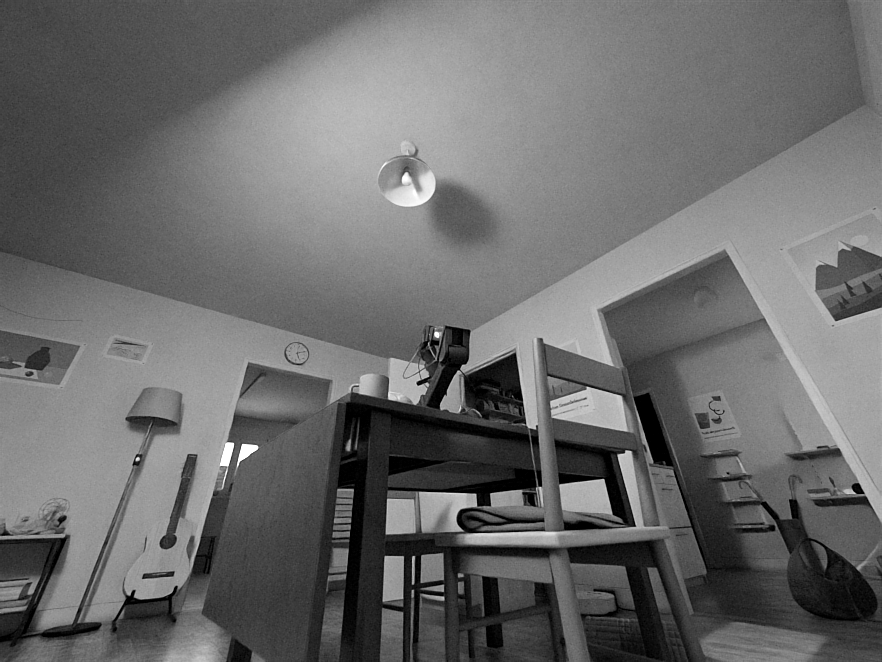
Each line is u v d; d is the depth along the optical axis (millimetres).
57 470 2558
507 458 1089
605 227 2833
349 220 2681
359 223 2710
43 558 2362
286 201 2509
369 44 1719
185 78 1819
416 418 914
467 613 1549
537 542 651
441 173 2354
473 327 4170
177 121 2005
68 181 2313
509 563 716
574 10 1631
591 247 3033
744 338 4299
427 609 2413
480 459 1017
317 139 2123
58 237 2732
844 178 2024
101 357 2966
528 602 2378
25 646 1896
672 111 2049
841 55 1828
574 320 3160
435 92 1917
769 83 1934
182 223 2652
